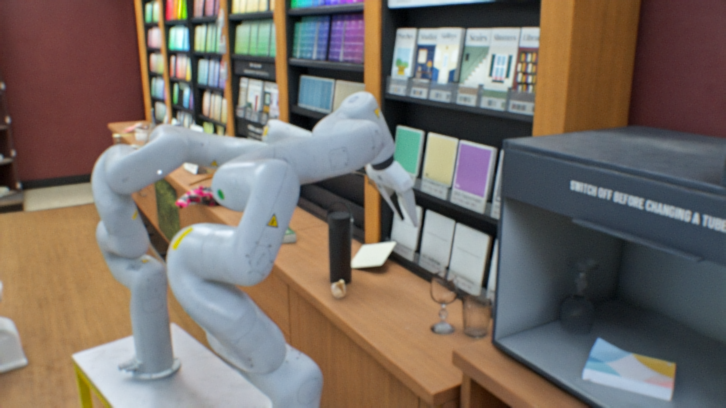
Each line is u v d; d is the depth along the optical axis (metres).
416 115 1.946
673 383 1.078
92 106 6.270
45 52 5.924
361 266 1.960
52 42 5.934
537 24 1.452
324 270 1.966
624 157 0.974
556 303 1.316
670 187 0.846
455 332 1.558
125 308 3.486
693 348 1.199
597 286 1.380
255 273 0.855
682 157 0.977
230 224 2.437
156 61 4.897
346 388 1.743
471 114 1.713
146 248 1.477
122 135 4.578
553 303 1.311
